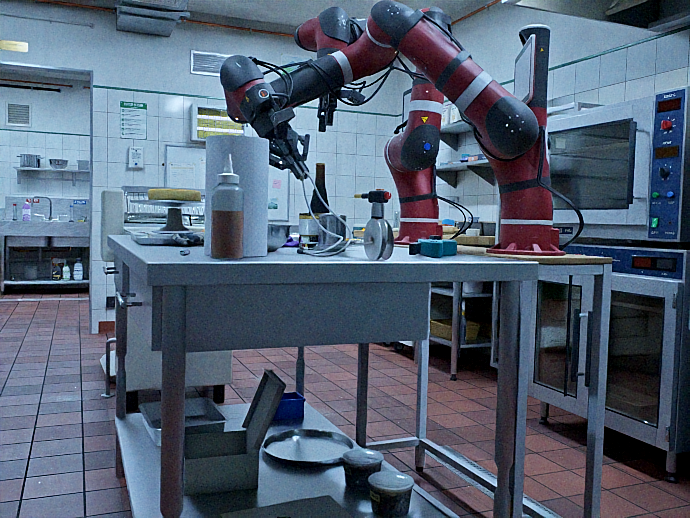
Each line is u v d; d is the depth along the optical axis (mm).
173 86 5363
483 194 4861
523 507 1942
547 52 1706
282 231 1435
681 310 2391
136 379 3177
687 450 2443
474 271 1281
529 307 1565
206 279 1077
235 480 1758
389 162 2180
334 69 1655
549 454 2745
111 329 5283
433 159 2044
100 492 2251
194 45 5408
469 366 4403
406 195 2235
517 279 1323
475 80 1513
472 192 4996
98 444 2720
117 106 5205
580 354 2834
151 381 3205
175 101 5377
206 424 2115
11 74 7978
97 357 4374
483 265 1288
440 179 5436
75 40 5057
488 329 4236
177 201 2114
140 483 1789
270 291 1233
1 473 2392
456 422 3153
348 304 1298
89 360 4278
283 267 1127
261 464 1951
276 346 1245
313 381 3880
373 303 1319
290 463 1941
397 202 6162
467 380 4007
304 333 1265
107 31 5142
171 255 1226
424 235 2210
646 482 2470
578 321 2780
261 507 1650
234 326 1210
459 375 4133
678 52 3289
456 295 3967
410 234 2219
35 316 6033
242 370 4112
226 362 3346
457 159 5194
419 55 1533
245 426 1956
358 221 6087
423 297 1364
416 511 1661
